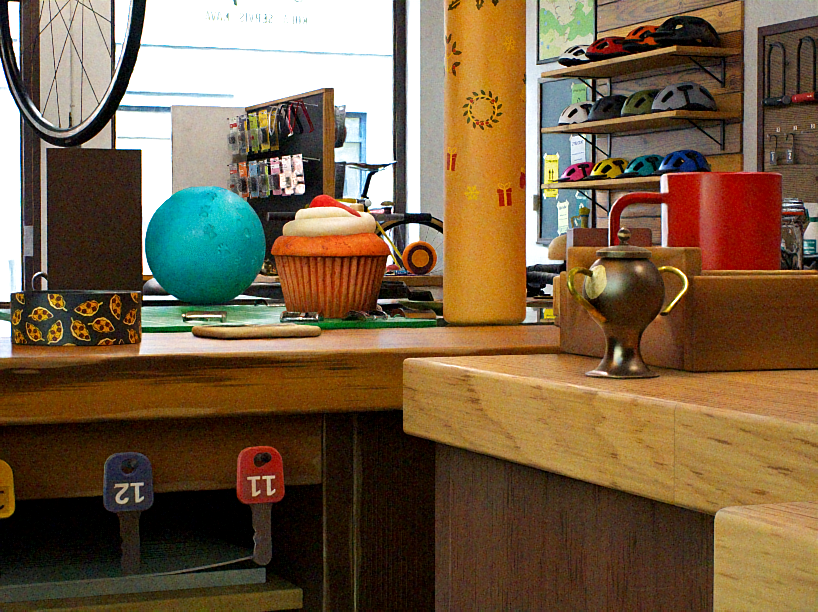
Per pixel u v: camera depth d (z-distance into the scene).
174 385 0.784
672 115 7.036
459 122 1.061
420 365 0.794
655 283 0.688
